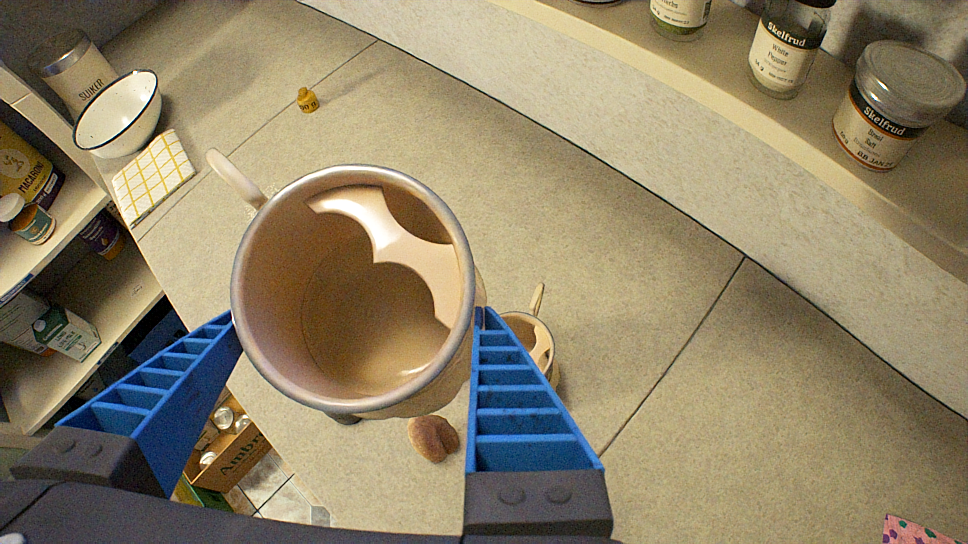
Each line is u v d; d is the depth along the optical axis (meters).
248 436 1.285
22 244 0.928
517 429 0.110
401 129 0.748
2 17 0.888
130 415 0.101
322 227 0.185
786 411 0.501
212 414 1.476
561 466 0.103
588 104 0.626
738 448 0.490
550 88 0.656
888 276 0.436
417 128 0.746
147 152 0.783
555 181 0.676
